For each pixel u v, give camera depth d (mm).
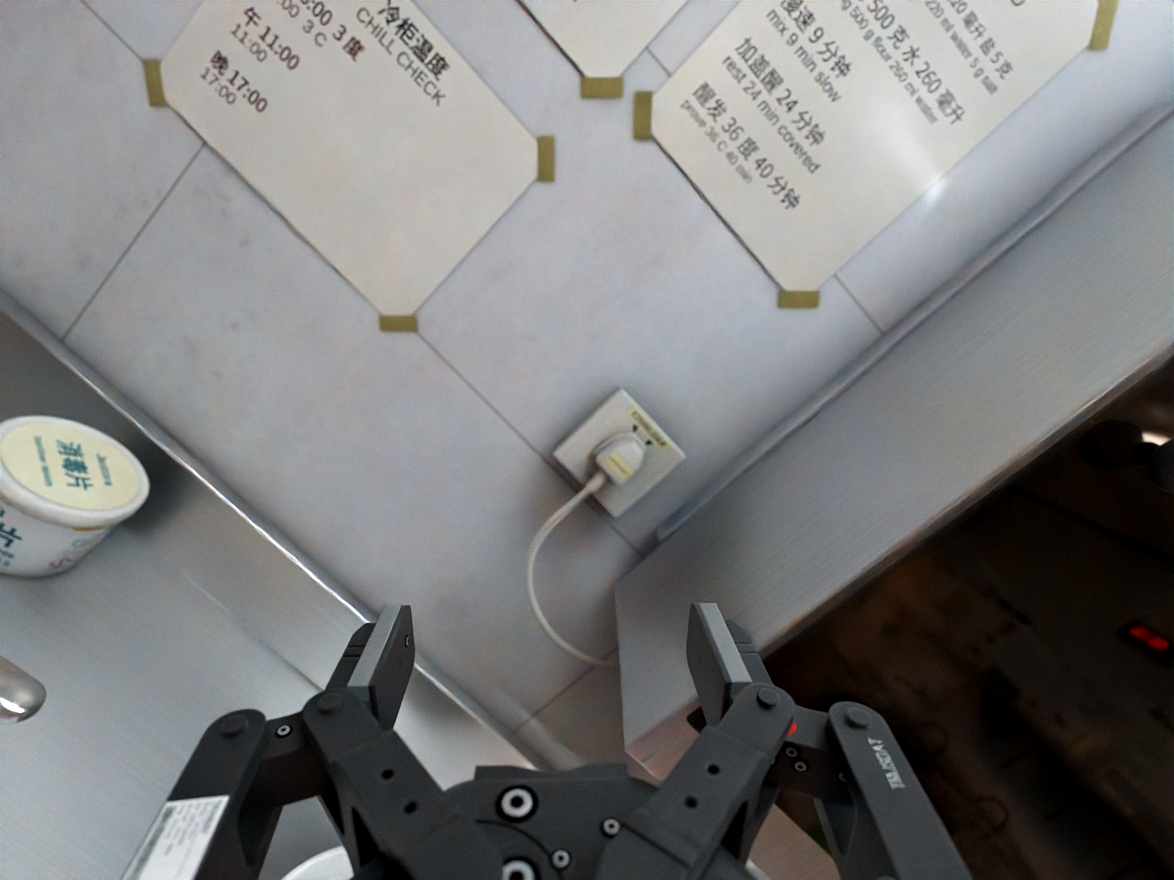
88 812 412
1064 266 394
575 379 549
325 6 472
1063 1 448
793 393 543
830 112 476
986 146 479
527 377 550
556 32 469
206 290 542
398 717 639
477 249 520
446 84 483
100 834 408
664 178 497
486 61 479
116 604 530
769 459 516
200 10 477
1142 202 381
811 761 131
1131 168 424
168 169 514
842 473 408
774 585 370
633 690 401
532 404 557
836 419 477
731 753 115
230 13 477
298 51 482
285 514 602
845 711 133
